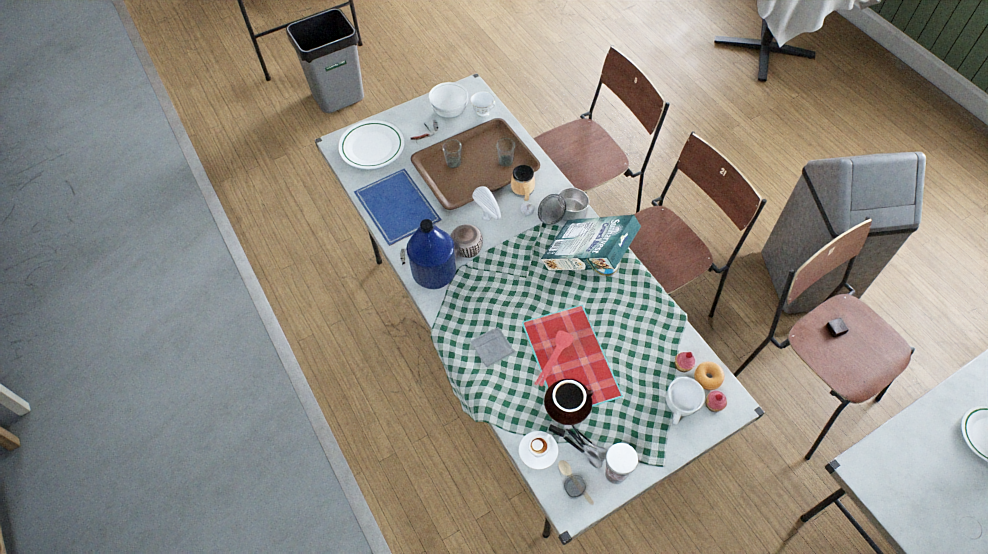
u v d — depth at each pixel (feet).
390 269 11.145
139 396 9.977
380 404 9.915
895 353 8.704
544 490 6.845
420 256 7.513
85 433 9.678
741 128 12.802
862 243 8.630
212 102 13.180
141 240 11.456
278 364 10.251
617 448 6.555
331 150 9.250
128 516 9.071
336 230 11.560
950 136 12.705
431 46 14.021
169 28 14.353
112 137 12.703
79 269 11.150
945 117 12.966
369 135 9.341
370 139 9.302
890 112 13.032
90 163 12.365
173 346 10.409
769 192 11.990
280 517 9.071
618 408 7.300
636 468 6.961
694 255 9.505
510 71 13.623
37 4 14.811
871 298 10.849
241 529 8.988
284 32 14.267
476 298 8.015
